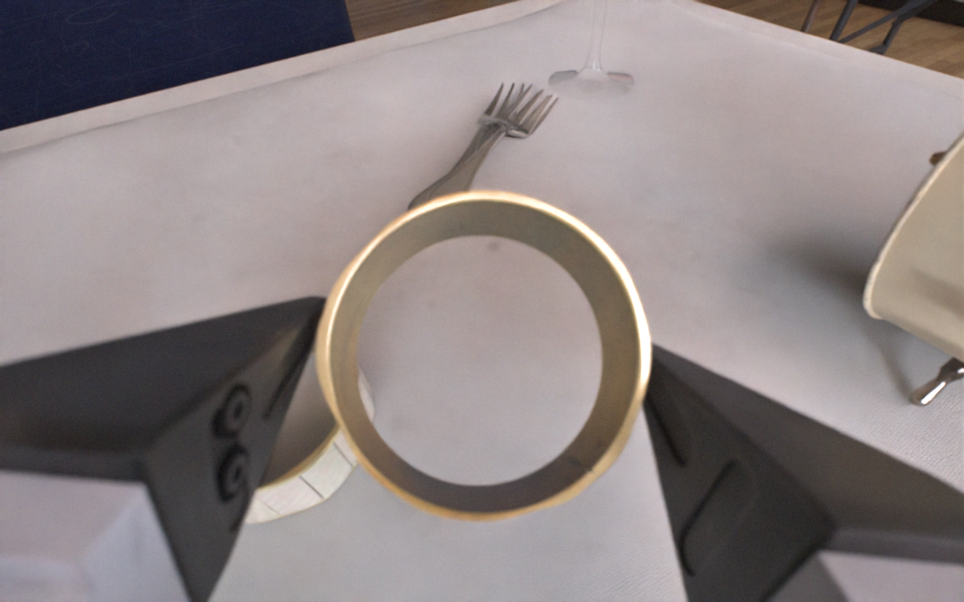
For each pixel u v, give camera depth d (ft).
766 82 0.987
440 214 0.316
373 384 0.553
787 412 0.244
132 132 0.991
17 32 3.178
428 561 0.421
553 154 0.877
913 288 0.426
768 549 0.182
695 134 0.894
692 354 0.554
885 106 0.874
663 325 0.587
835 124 0.864
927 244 0.397
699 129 0.905
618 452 0.282
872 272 0.450
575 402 0.521
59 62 3.431
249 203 0.826
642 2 1.335
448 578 0.410
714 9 1.380
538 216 0.317
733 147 0.854
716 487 0.224
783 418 0.235
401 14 9.302
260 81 1.213
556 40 1.229
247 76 1.242
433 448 0.494
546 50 1.197
